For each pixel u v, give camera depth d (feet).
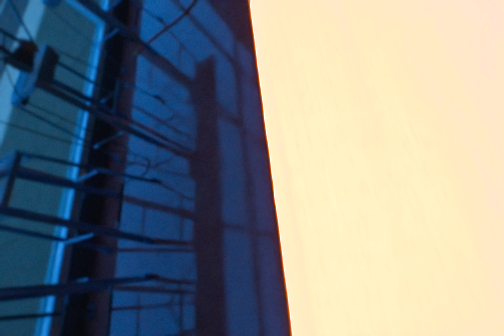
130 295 5.590
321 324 0.407
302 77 0.566
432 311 0.347
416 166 0.406
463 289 0.338
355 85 0.498
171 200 5.828
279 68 0.606
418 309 0.354
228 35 6.567
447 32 0.443
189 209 5.480
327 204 0.458
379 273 0.389
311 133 0.515
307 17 0.610
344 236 0.428
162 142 6.610
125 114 7.920
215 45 6.711
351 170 0.455
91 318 5.983
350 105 0.491
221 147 5.551
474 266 0.339
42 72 5.033
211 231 5.029
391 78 0.468
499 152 0.361
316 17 0.597
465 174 0.373
